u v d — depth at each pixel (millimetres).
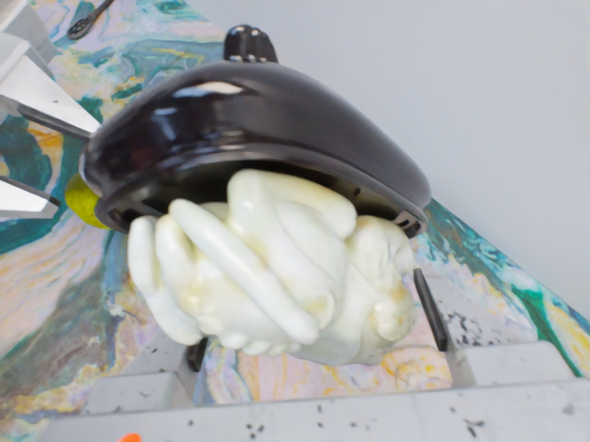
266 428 63
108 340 376
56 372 368
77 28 570
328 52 362
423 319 352
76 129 118
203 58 517
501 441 57
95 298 395
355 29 308
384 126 376
